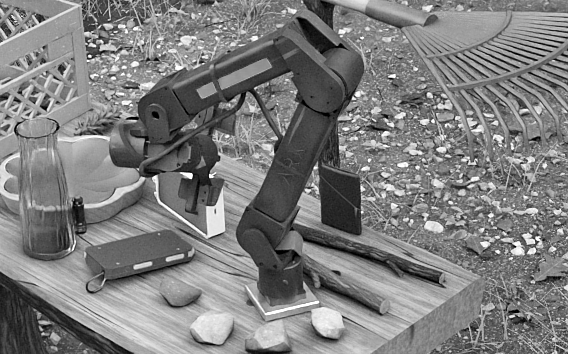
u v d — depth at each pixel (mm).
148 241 2446
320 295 2317
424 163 3968
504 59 2324
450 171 3915
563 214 3691
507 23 2420
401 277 2338
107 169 2675
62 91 2940
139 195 2598
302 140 2157
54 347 3412
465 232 3651
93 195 2605
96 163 2694
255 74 2152
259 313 2292
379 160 3995
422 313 2254
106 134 2819
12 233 2552
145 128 2285
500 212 3731
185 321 2291
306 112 2136
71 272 2434
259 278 2293
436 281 2312
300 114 2142
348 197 2432
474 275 2325
